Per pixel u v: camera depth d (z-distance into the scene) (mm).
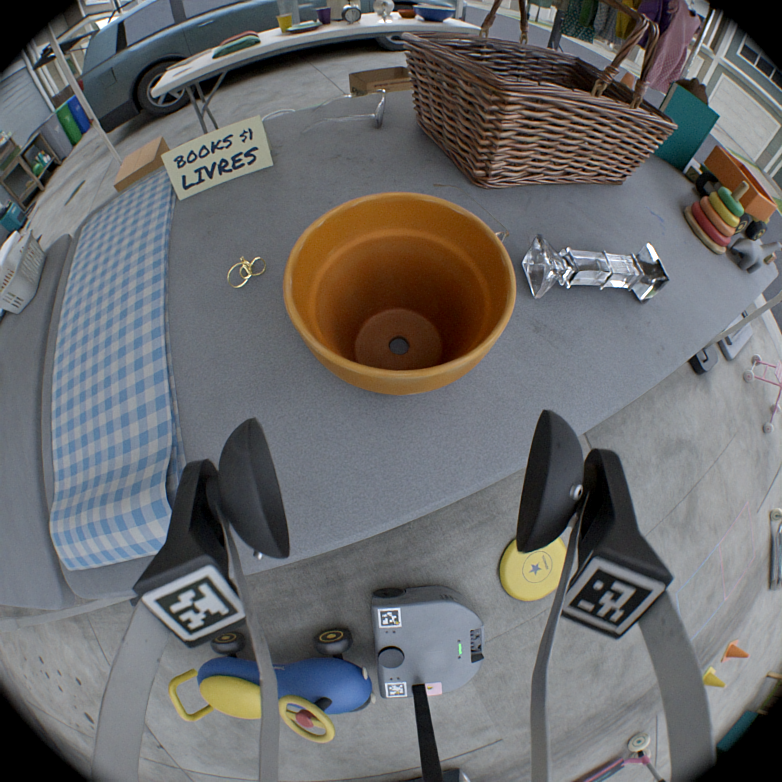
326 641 720
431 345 289
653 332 313
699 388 1066
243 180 391
